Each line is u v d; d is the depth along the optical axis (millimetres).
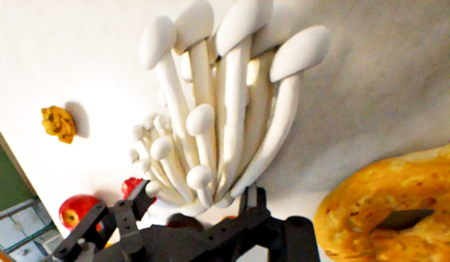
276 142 85
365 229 110
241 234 82
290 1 85
